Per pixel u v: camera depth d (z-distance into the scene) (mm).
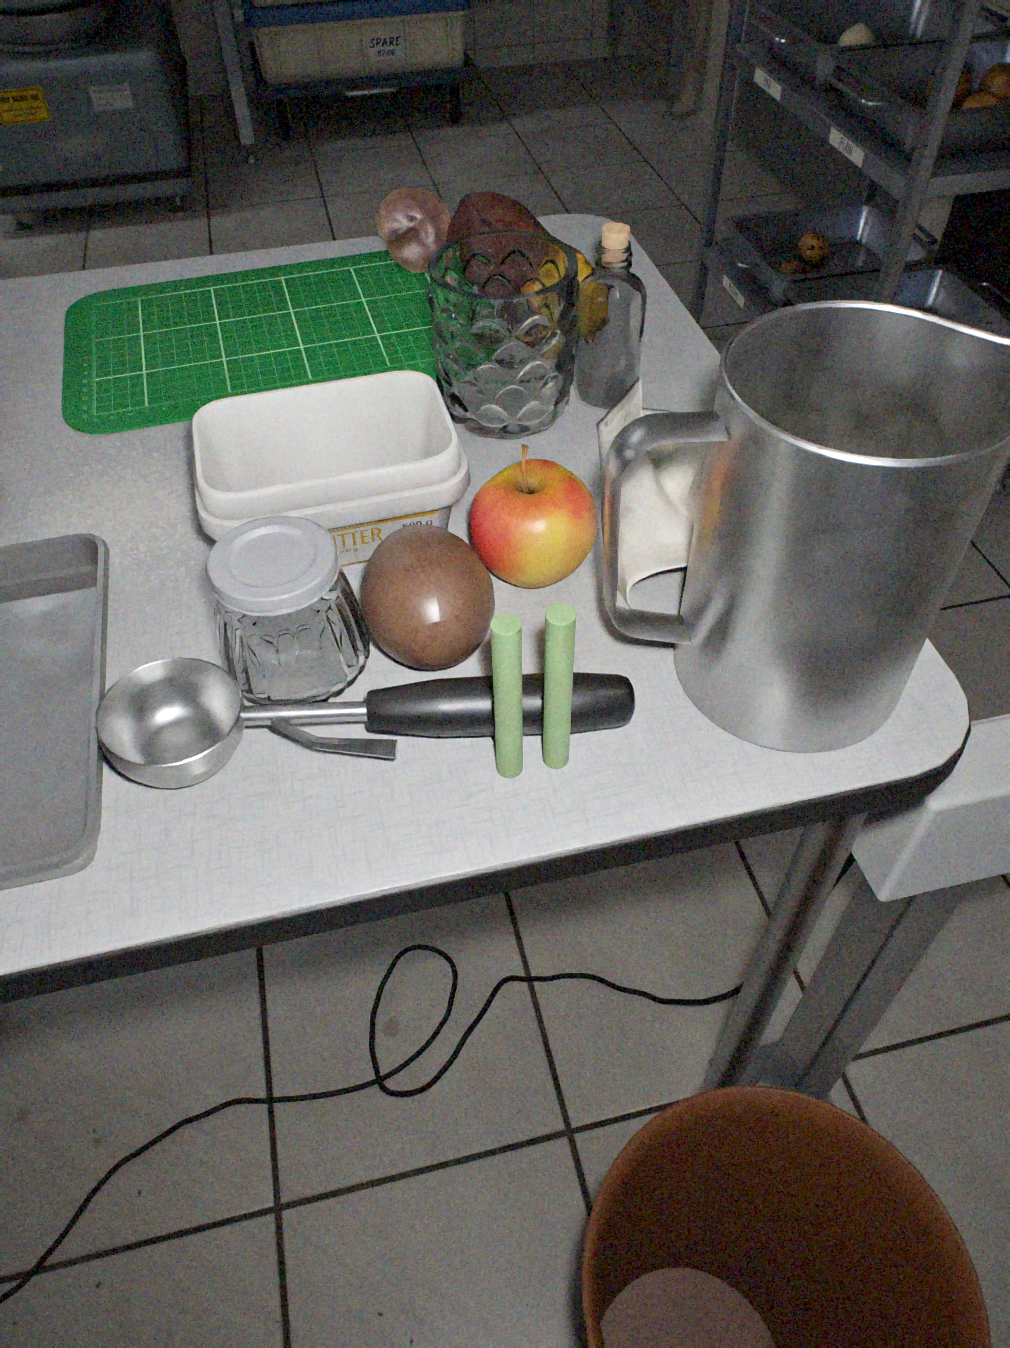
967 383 358
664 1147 624
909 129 1266
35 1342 882
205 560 495
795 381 384
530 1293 902
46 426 577
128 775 379
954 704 424
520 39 3190
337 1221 944
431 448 498
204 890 369
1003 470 349
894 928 651
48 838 382
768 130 2533
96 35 2264
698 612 391
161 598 476
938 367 362
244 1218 948
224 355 622
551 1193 958
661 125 2853
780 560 337
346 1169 975
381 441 511
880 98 1307
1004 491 1685
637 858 393
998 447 303
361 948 1133
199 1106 1017
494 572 463
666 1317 882
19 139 2252
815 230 1864
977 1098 1012
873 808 410
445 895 379
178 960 367
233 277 693
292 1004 1090
